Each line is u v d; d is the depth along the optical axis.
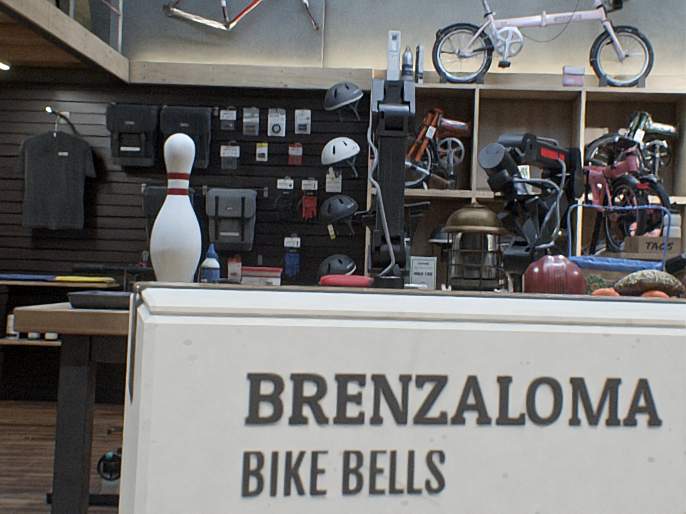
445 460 0.254
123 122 6.921
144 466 0.239
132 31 7.160
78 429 1.830
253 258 7.044
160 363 0.240
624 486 0.265
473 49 7.130
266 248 7.042
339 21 7.179
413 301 0.284
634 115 6.796
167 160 2.485
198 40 7.137
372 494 0.250
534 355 0.260
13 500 4.220
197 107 7.030
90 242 7.098
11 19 5.787
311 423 0.247
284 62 7.105
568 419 0.262
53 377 7.076
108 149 7.116
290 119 7.067
